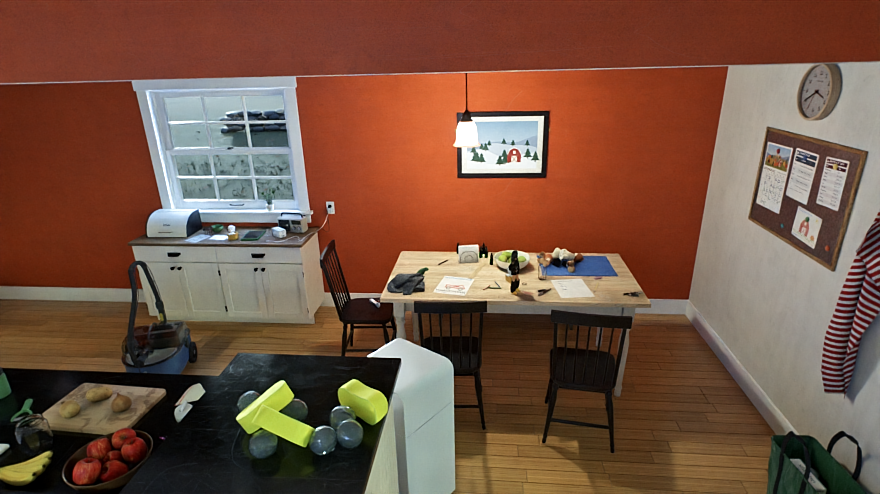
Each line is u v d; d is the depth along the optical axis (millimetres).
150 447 1754
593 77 3929
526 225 4412
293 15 1728
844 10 1566
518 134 4129
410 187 4392
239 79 4179
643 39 1650
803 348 2872
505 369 3822
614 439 3099
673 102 3937
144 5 1765
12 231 4948
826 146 2682
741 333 3571
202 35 1782
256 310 4472
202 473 1548
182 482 1516
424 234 4536
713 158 4046
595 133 4078
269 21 1743
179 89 4259
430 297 3280
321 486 1488
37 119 4504
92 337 4440
